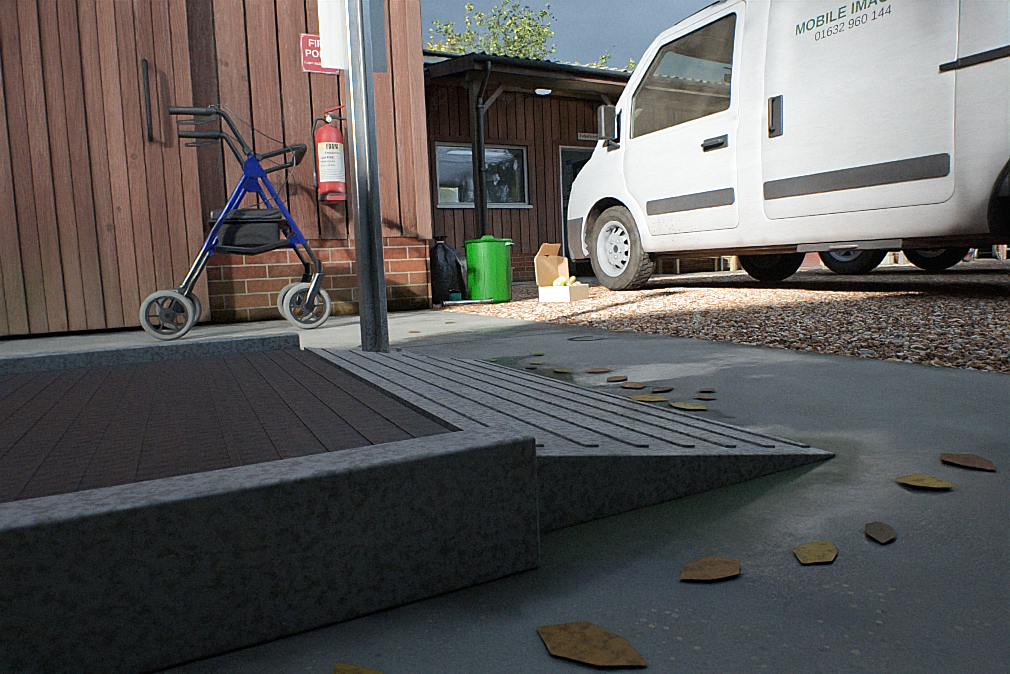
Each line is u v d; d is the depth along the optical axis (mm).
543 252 4189
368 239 1643
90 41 2932
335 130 3393
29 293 2906
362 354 1361
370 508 430
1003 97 2585
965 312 2362
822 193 3394
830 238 3412
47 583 348
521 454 479
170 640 379
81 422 732
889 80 3012
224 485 394
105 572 361
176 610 380
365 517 429
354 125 1604
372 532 432
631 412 909
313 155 3395
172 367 1175
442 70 8353
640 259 4877
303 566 412
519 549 485
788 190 3566
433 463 448
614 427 753
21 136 2843
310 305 2768
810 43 3418
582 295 4223
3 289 2858
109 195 3021
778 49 3595
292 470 420
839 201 3311
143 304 2491
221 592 391
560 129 10120
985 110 2650
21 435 672
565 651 382
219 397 856
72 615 355
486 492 469
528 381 1201
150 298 2497
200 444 614
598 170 5150
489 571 475
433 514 451
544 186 10068
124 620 367
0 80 2780
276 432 651
